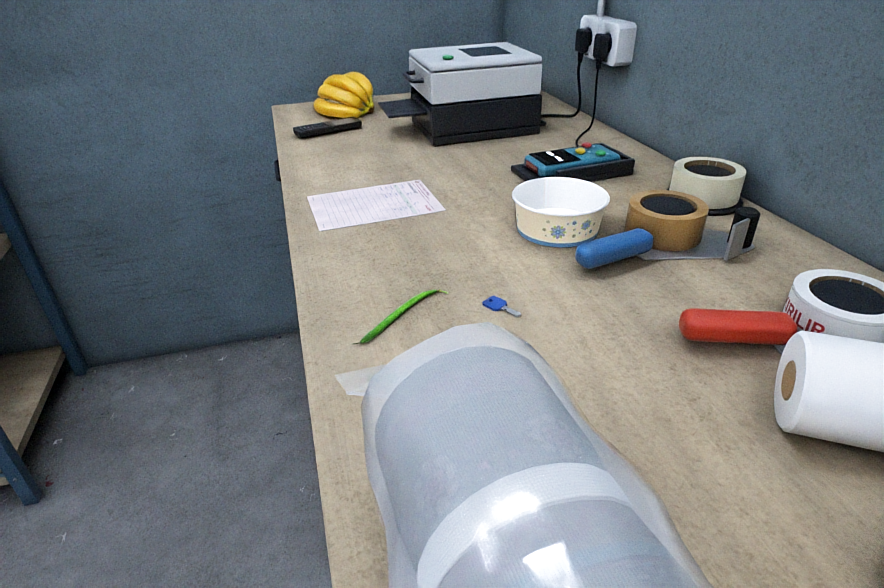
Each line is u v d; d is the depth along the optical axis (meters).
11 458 1.475
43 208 1.744
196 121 1.734
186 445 1.733
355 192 1.025
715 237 0.839
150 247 1.894
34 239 1.783
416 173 1.100
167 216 1.857
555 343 0.642
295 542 1.447
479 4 1.779
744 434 0.521
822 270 0.658
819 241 0.827
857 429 0.464
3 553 1.443
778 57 0.858
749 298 0.707
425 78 1.197
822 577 0.406
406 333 0.665
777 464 0.491
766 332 0.595
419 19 1.755
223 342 2.155
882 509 0.452
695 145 1.064
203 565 1.401
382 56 1.781
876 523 0.441
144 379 1.997
